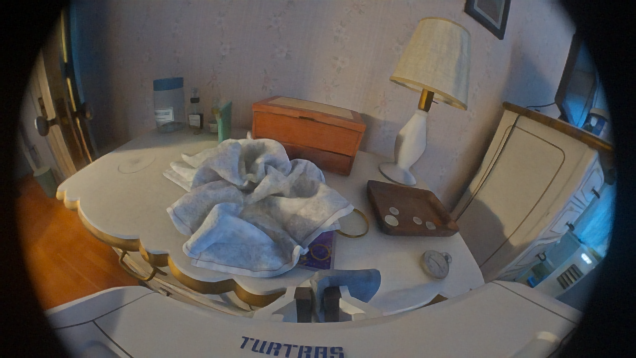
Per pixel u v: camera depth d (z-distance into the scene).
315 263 0.187
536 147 0.297
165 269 0.206
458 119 0.496
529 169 0.324
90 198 0.150
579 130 0.142
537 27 0.220
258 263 0.163
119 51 0.330
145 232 0.155
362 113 0.513
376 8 0.337
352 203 0.296
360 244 0.223
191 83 0.448
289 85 0.472
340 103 0.499
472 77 0.407
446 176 0.625
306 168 0.321
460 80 0.224
